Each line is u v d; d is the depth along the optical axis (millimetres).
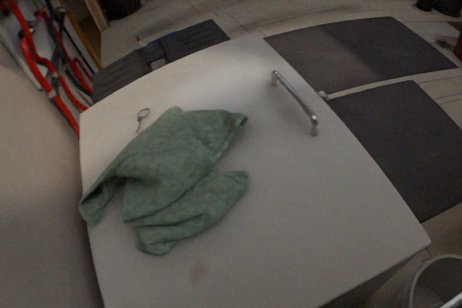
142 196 319
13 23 193
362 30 1003
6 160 224
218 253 340
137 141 342
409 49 973
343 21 1023
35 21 243
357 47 956
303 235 348
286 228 350
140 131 394
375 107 852
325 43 957
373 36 990
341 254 343
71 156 430
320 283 334
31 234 260
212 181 342
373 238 349
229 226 349
